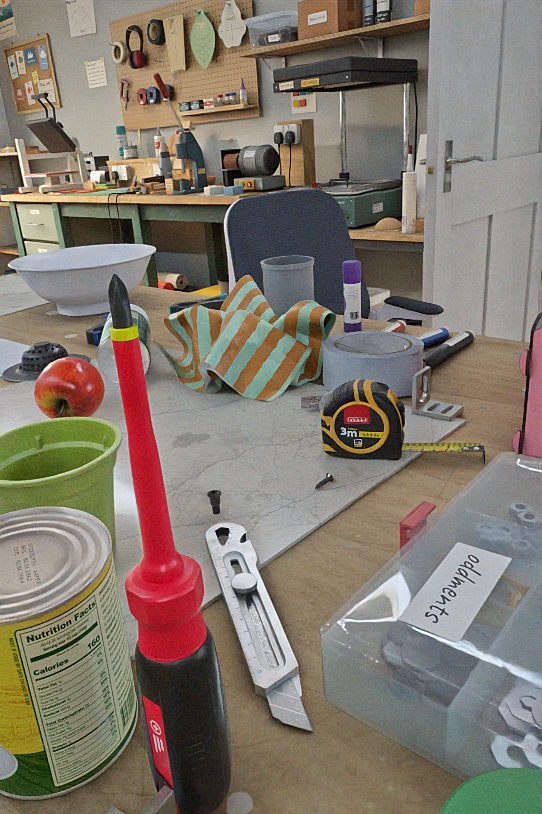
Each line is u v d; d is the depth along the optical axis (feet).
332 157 10.762
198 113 11.908
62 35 14.496
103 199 11.826
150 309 3.763
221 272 13.159
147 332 2.695
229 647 1.193
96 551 0.926
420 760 0.955
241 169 10.214
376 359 2.178
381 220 8.434
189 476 1.800
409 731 1.002
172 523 1.580
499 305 8.401
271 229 6.673
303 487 1.698
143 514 0.730
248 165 10.060
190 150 10.652
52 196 12.949
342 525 1.539
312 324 2.414
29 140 16.802
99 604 0.883
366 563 1.397
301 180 10.534
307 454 1.874
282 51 10.157
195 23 11.529
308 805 0.903
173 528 1.559
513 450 1.831
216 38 11.483
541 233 8.772
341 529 1.523
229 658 1.168
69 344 3.185
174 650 0.774
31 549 0.935
